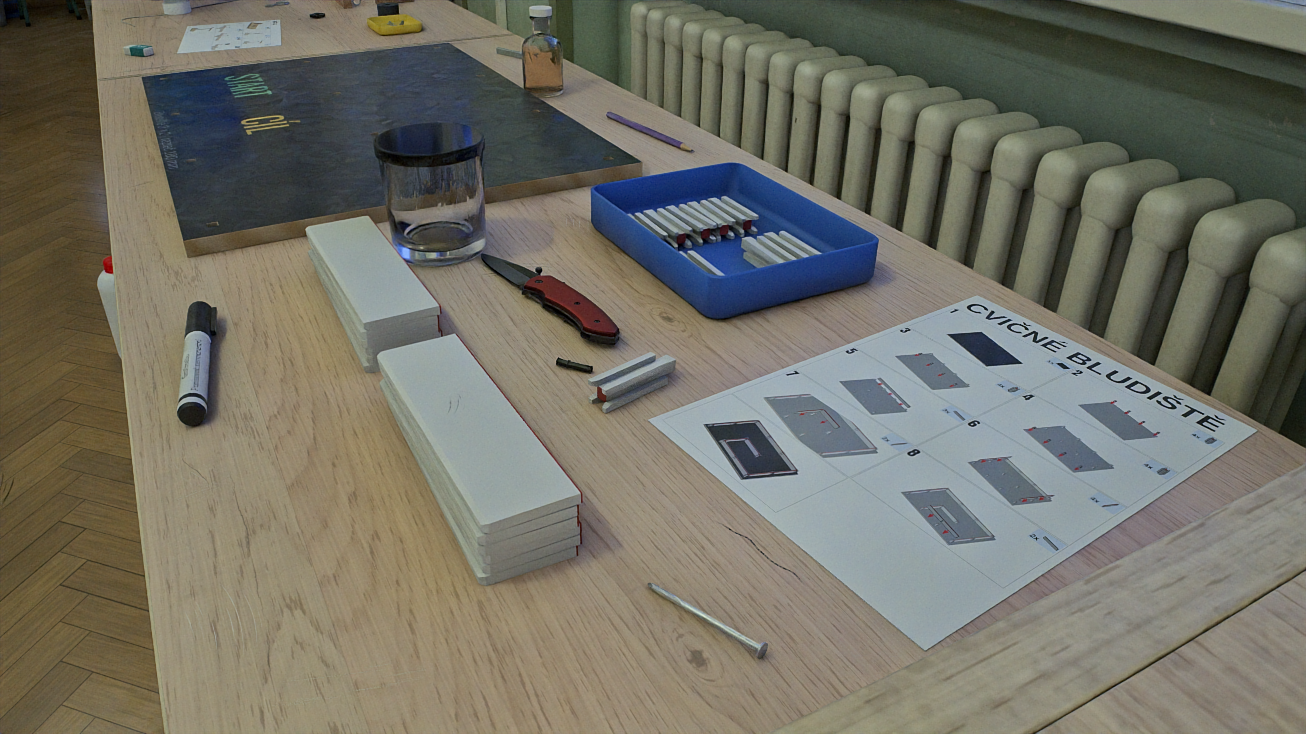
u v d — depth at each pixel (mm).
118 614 1359
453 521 458
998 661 138
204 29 1485
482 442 463
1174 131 942
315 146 923
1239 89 872
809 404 560
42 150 3203
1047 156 933
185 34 1452
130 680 1256
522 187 843
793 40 1350
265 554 443
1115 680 135
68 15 5355
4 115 3579
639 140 996
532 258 735
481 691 377
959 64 1173
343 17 1568
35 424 1774
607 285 696
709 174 827
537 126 985
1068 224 972
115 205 826
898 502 482
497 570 427
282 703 369
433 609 415
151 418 539
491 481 437
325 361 597
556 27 1891
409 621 408
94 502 1578
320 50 1354
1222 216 791
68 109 3644
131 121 1048
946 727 128
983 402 564
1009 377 590
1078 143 991
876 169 1215
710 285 635
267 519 465
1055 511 477
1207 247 798
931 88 1128
